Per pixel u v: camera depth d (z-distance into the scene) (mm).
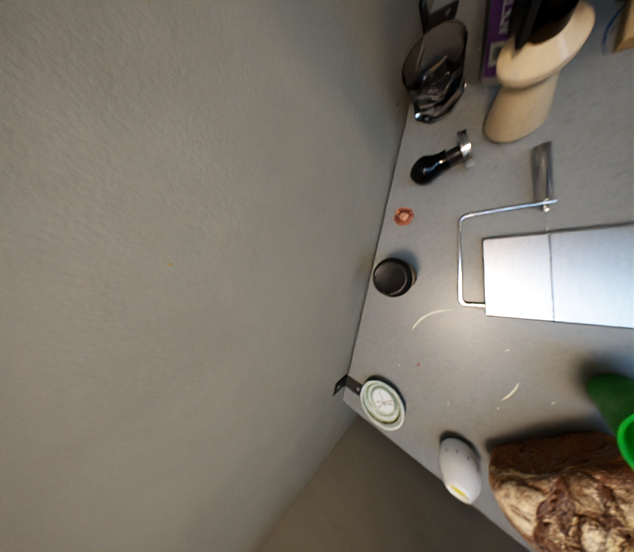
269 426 268
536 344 267
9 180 82
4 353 91
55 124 88
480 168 307
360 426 596
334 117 228
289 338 258
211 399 185
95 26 90
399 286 282
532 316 252
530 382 270
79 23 86
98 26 90
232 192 156
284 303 234
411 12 312
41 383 102
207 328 166
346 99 237
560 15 157
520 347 277
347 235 315
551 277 259
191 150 129
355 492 431
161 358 143
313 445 405
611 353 229
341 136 246
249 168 162
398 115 361
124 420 134
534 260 252
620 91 227
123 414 133
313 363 324
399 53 312
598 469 187
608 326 216
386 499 430
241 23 134
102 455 129
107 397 124
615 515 171
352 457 503
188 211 135
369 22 238
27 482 106
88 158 97
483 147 305
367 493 434
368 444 545
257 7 140
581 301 228
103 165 101
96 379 118
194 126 127
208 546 228
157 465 159
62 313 102
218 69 130
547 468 217
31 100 82
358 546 354
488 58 266
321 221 254
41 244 92
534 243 252
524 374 274
